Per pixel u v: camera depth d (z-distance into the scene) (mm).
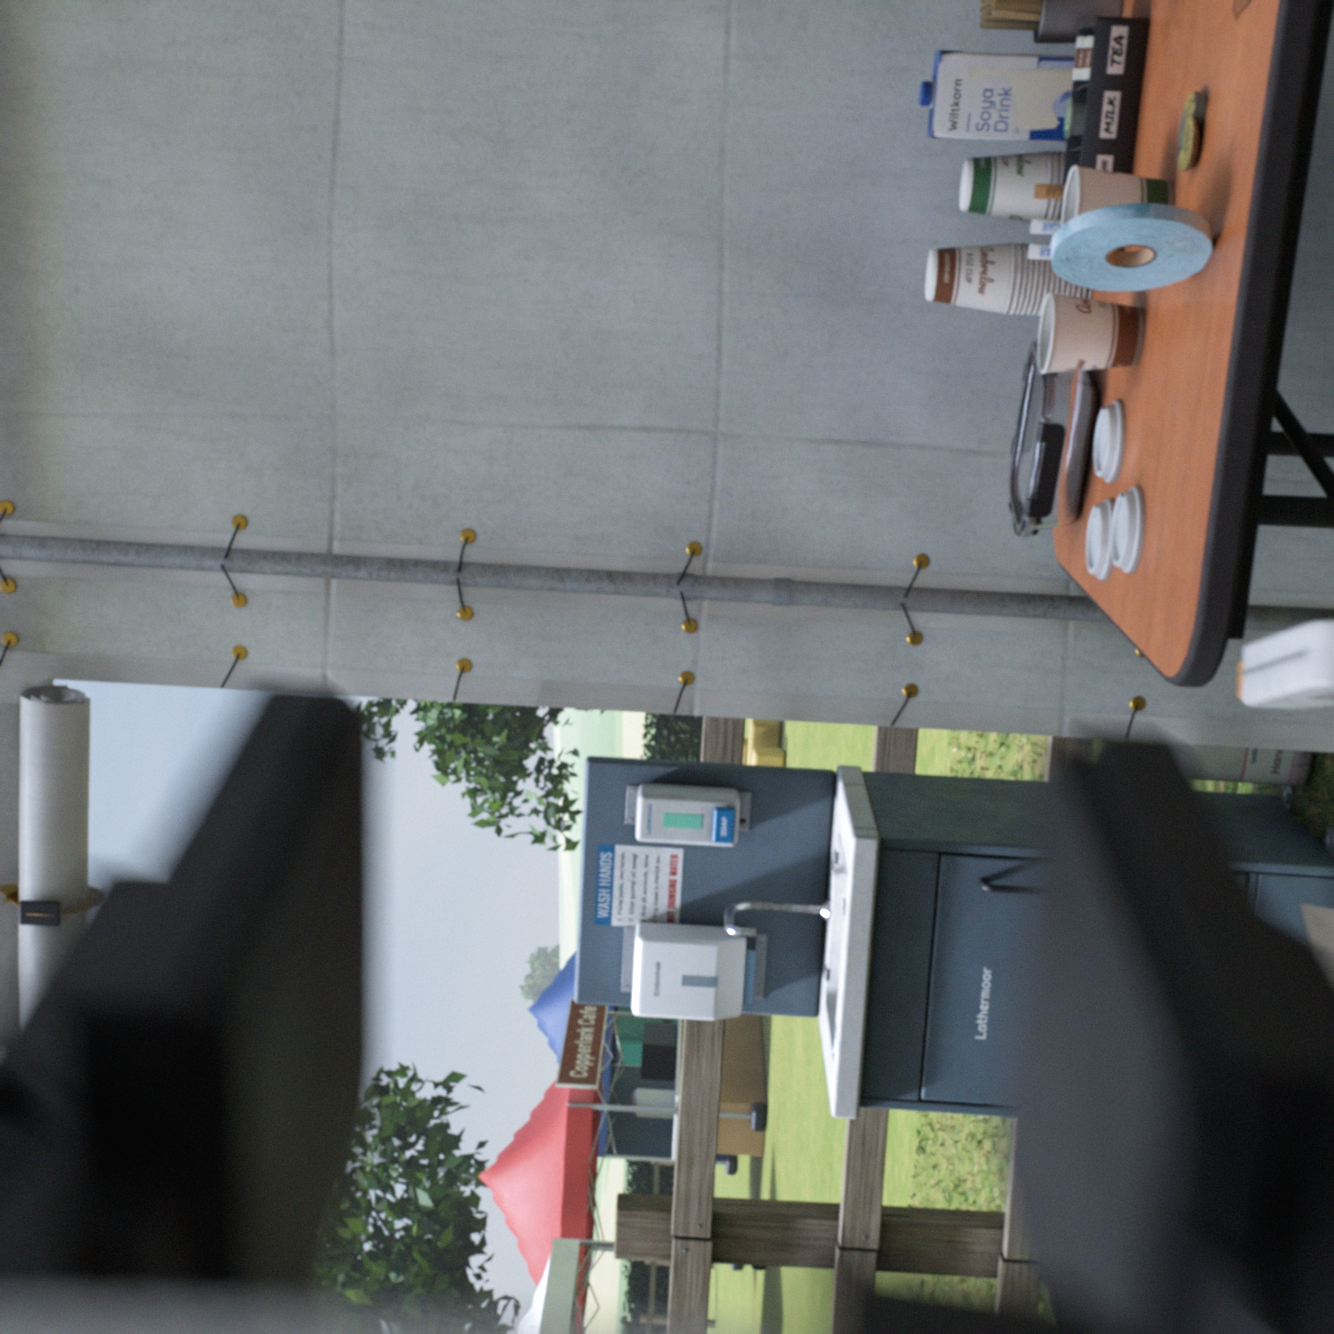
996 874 3629
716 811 3922
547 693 2642
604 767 4014
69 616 2637
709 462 2566
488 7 2442
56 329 2549
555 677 2637
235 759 112
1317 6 1636
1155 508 1930
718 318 2525
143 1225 87
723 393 2546
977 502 2569
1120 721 2632
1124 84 2121
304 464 2583
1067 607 2591
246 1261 95
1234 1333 87
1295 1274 88
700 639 2618
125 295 2535
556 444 2566
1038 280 2311
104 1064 90
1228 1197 90
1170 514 1870
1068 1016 114
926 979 3682
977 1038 3704
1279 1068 88
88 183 2508
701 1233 4514
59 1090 86
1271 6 1659
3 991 2760
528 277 2520
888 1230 4540
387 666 2640
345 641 2631
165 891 98
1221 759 3820
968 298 2330
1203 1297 92
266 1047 97
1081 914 112
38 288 2540
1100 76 2120
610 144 2479
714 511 2581
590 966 4115
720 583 2596
